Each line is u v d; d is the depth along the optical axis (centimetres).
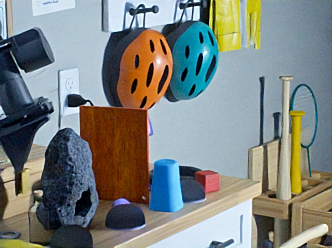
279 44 315.6
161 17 253.3
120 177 196.5
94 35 233.8
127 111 193.1
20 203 189.0
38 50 160.3
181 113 270.5
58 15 221.9
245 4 279.9
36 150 198.5
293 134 311.8
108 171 197.1
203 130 281.5
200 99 278.2
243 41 283.0
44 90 220.8
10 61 162.3
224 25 271.7
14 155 164.6
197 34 254.0
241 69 296.3
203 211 193.5
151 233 178.6
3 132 161.6
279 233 307.7
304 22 329.2
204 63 254.7
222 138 291.3
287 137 302.9
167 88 259.4
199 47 253.5
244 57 297.0
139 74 235.0
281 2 313.4
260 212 306.9
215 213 197.6
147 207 193.3
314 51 338.4
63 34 224.1
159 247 185.4
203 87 260.5
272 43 311.4
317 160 350.9
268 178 315.5
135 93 237.1
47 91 221.7
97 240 172.8
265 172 313.2
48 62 161.9
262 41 305.6
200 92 262.3
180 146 272.0
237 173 301.6
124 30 243.8
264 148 310.8
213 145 287.3
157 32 239.1
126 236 175.0
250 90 302.6
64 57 225.4
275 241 309.4
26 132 163.5
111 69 237.1
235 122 296.9
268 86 312.4
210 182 203.7
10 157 164.5
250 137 306.1
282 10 314.6
